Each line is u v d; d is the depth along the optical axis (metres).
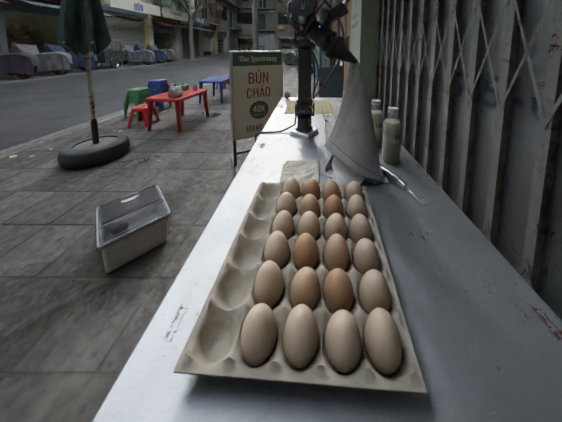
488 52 0.572
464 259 0.366
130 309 0.897
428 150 0.868
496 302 0.305
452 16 0.724
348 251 0.338
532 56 0.483
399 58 1.158
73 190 1.619
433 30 0.836
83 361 0.749
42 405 0.657
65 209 1.433
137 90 3.225
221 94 4.065
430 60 0.898
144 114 2.875
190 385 0.228
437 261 0.362
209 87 5.602
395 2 1.222
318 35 0.552
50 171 1.858
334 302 0.272
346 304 0.272
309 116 0.880
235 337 0.255
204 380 0.231
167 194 1.586
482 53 0.617
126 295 0.946
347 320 0.237
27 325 0.843
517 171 0.515
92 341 0.799
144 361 0.244
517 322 0.283
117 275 1.027
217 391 0.224
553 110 0.417
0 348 0.779
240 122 1.835
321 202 0.458
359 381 0.215
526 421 0.208
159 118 3.141
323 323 0.261
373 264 0.319
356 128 0.552
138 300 0.928
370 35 1.587
